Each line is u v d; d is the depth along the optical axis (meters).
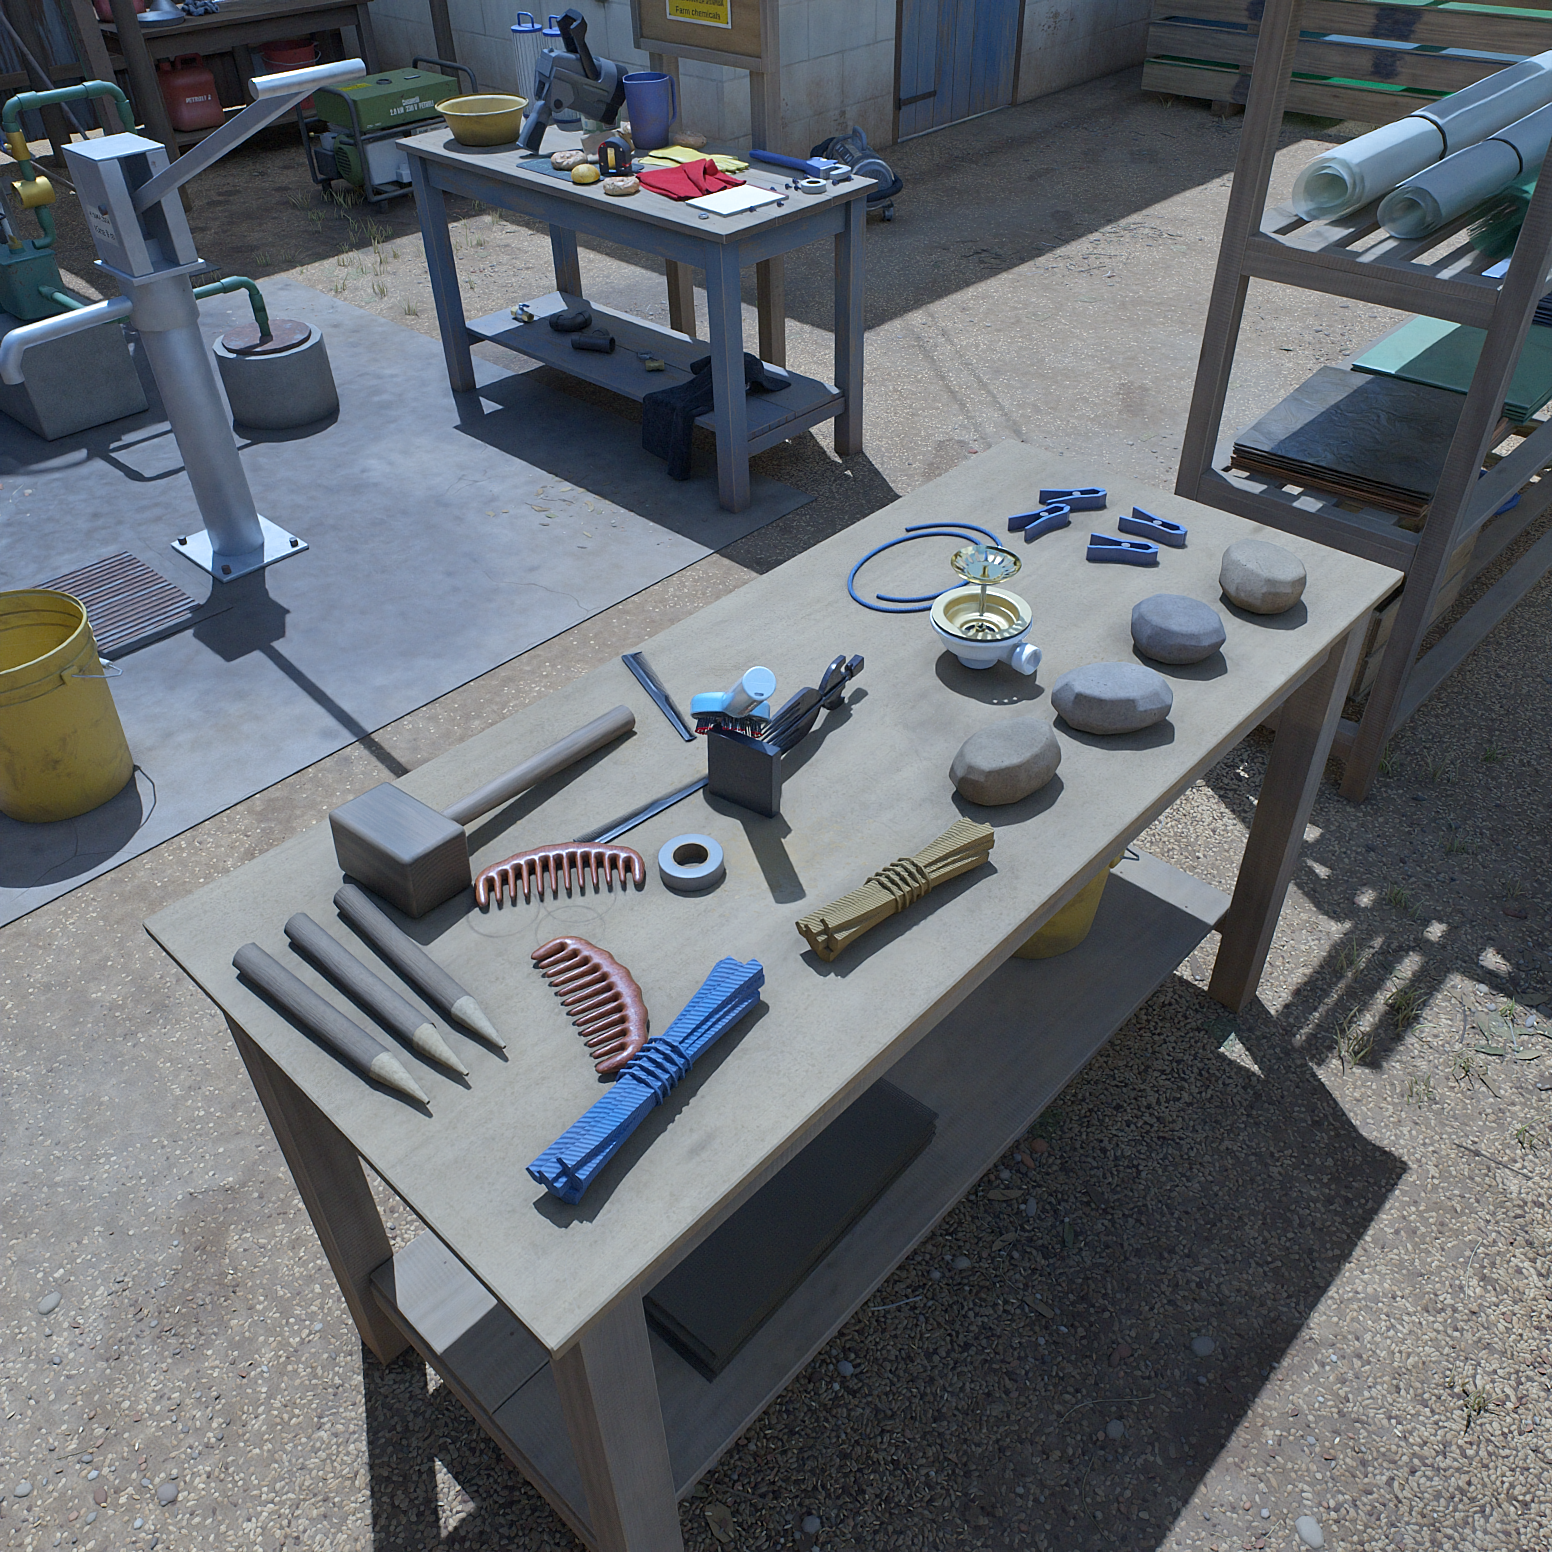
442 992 1.139
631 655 1.575
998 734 1.339
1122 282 4.858
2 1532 1.581
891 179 5.345
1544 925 2.290
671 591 3.227
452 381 4.200
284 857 1.312
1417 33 5.950
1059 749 1.353
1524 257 1.918
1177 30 6.654
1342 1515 1.560
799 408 3.575
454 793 1.384
